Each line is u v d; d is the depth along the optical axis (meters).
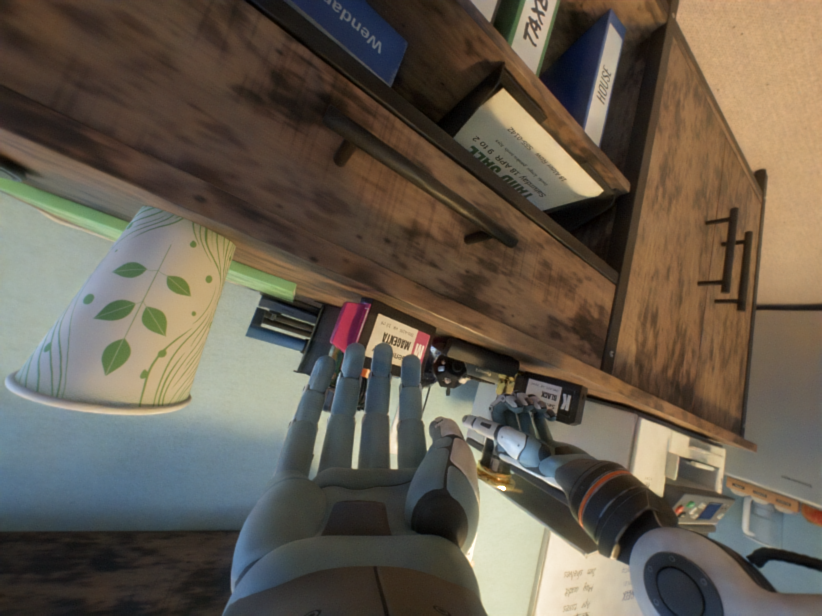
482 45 0.315
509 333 0.273
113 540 0.464
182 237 0.175
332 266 0.192
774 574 1.453
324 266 0.190
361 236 0.225
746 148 0.777
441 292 0.262
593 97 0.474
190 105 0.173
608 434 0.492
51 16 0.146
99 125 0.154
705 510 0.559
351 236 0.221
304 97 0.206
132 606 0.381
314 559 0.068
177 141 0.170
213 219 0.161
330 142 0.214
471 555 0.859
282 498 0.093
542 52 0.410
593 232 0.478
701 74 0.580
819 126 0.680
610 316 0.404
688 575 0.185
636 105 0.498
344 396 0.183
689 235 0.541
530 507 0.604
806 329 1.307
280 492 0.098
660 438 0.495
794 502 1.210
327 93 0.214
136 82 0.162
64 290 0.459
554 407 0.418
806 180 0.809
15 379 0.148
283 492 0.098
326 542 0.074
